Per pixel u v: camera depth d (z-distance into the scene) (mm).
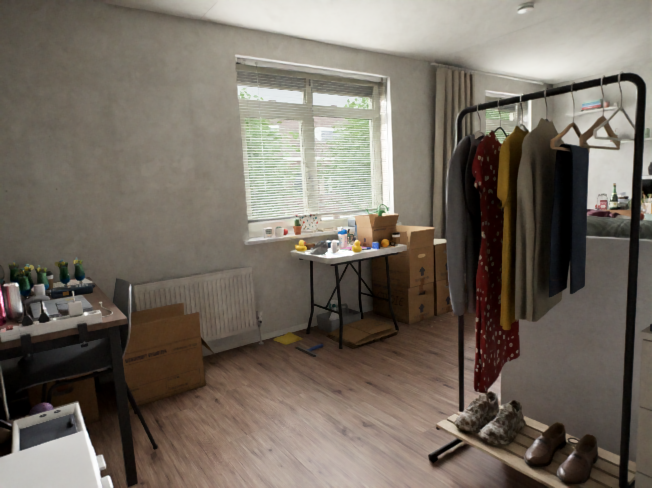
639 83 1265
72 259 2697
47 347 1615
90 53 2662
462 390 1956
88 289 2211
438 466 1846
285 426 2223
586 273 1797
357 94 4123
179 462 1970
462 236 1597
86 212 2721
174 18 2930
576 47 4160
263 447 2051
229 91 3196
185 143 3042
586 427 1875
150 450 2075
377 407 2363
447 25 3388
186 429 2244
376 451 1973
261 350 3301
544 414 2028
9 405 2563
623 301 1696
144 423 2059
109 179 2781
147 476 1883
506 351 1889
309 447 2031
